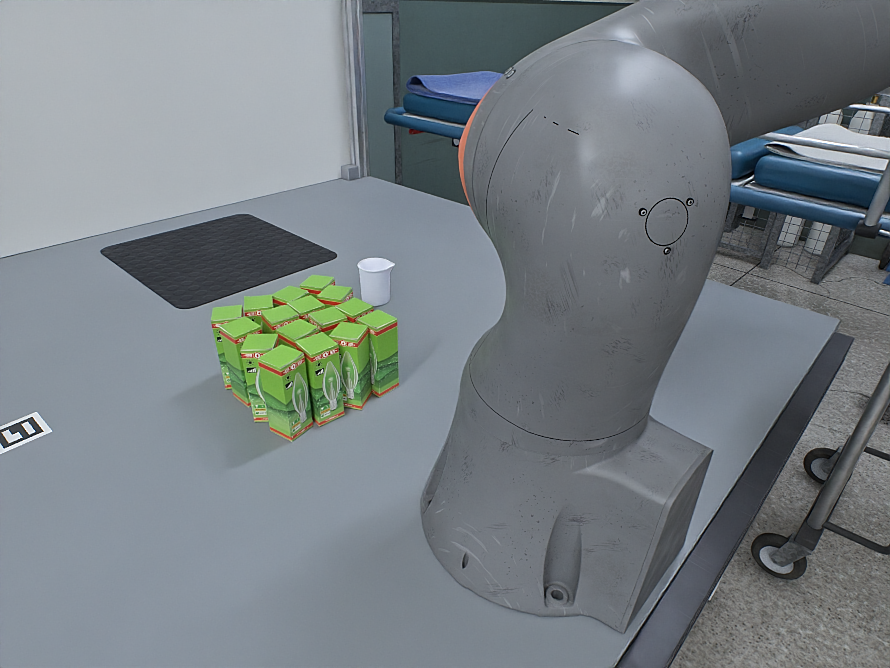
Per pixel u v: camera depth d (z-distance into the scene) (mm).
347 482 631
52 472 632
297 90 1473
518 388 423
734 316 990
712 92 407
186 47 1240
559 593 508
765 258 3100
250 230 1286
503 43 2477
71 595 504
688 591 526
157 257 1144
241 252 1176
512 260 373
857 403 2076
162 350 852
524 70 370
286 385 645
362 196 1531
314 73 1491
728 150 336
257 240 1235
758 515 1607
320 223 1342
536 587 490
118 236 1242
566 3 2679
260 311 751
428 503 591
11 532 561
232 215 1370
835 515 1613
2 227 1113
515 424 445
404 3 2039
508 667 459
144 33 1171
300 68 1457
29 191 1124
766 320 980
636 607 480
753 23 367
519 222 353
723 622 1325
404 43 2104
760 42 371
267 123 1445
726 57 387
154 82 1219
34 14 1031
